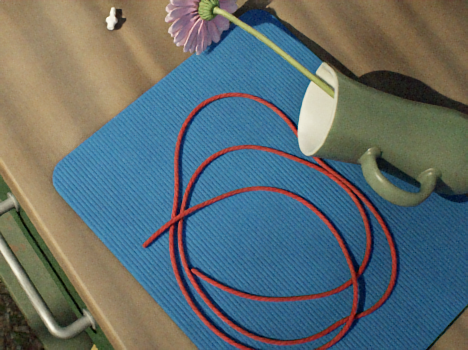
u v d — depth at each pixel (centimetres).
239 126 81.8
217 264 76.1
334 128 72.9
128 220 77.2
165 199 78.3
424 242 78.3
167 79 83.3
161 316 74.4
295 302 75.2
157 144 80.4
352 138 73.5
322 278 76.3
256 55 85.0
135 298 74.9
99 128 81.2
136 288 75.2
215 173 79.7
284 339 73.9
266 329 74.1
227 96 82.7
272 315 74.6
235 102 82.8
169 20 80.9
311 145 78.7
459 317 76.1
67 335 84.4
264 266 76.4
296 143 81.5
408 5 89.2
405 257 77.6
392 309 75.6
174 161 79.6
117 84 83.2
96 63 83.9
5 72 82.9
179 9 80.6
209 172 79.7
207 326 73.9
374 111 73.6
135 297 74.9
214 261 76.2
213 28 84.3
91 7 86.5
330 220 78.6
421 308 75.8
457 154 74.0
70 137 80.6
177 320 73.9
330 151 74.5
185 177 79.3
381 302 75.4
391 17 88.4
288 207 78.8
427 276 77.0
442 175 74.7
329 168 80.2
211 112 82.2
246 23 86.5
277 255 76.9
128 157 79.7
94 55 84.3
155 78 83.7
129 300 74.7
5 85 82.3
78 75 83.3
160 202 78.1
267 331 74.0
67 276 78.4
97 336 87.4
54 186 78.4
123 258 75.8
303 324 74.5
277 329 74.2
